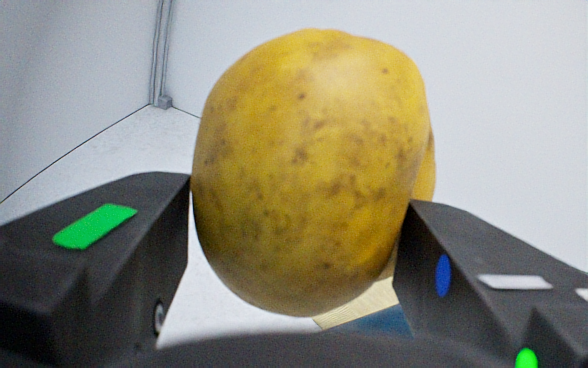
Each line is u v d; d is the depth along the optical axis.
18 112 0.419
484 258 0.096
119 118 0.650
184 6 0.638
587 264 0.679
